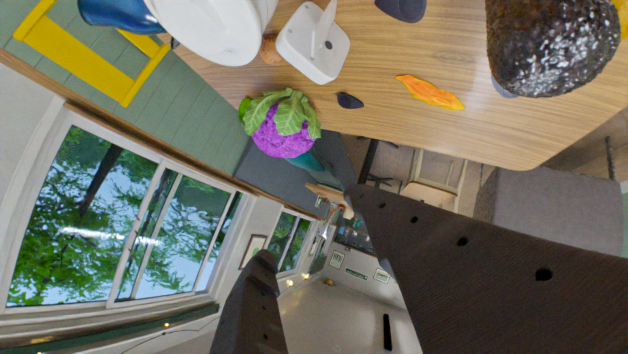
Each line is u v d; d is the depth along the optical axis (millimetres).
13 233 427
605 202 570
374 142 1783
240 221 1785
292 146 338
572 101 134
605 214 555
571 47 52
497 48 82
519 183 846
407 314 4112
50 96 471
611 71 89
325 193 1498
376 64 227
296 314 2682
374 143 1780
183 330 1258
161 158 1052
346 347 2170
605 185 590
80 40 503
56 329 525
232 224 1761
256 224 1966
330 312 3144
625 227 703
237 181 1577
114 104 695
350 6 168
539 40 60
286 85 346
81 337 592
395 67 219
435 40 164
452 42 157
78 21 473
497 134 236
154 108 871
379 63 224
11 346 349
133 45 688
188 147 1115
